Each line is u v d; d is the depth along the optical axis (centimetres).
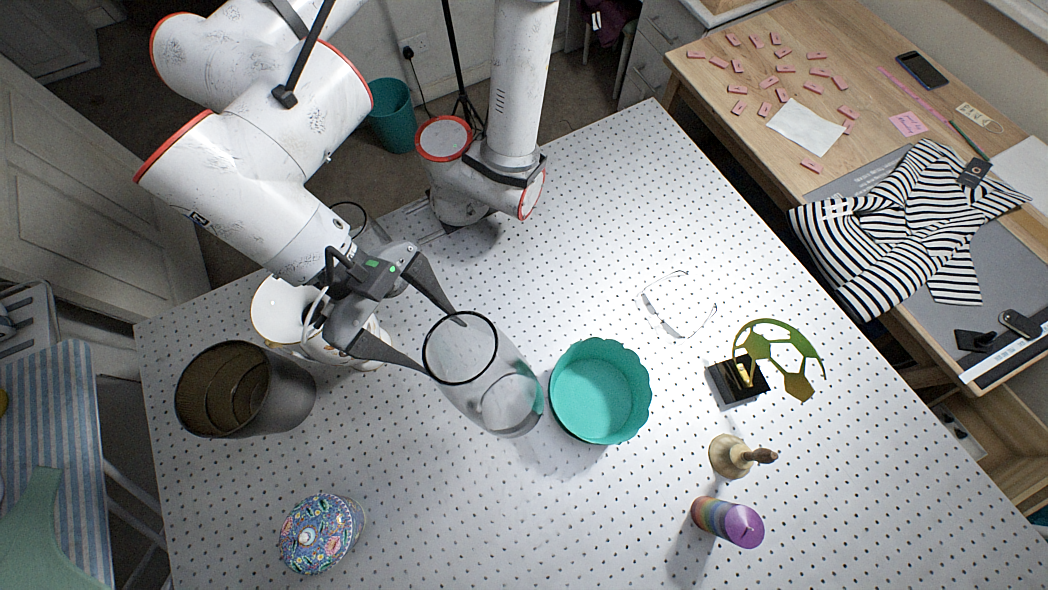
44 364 83.0
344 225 38.4
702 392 83.2
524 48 58.2
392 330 90.4
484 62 220.8
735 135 116.3
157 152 28.4
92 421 79.9
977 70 118.7
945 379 94.9
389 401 84.6
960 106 116.1
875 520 73.8
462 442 81.2
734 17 136.5
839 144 112.6
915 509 74.3
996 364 89.1
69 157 141.5
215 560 74.9
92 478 75.2
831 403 81.6
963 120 114.3
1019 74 111.5
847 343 86.0
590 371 85.2
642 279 93.0
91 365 85.2
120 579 112.5
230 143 31.2
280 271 35.8
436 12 187.3
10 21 209.1
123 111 229.1
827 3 134.0
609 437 78.2
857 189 107.0
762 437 79.7
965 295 94.6
